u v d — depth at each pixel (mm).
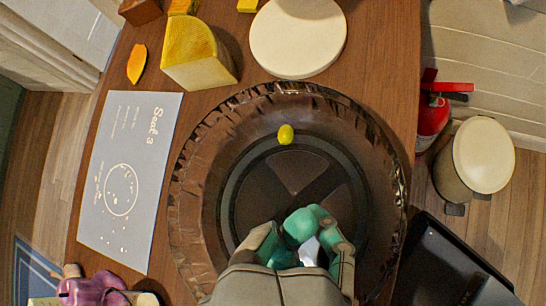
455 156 890
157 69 560
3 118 2119
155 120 530
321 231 246
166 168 506
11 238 1914
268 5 502
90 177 550
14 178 2036
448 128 1192
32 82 1961
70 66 1636
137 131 537
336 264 207
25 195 1935
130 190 514
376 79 444
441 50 731
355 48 463
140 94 555
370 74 448
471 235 1125
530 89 717
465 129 887
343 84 456
